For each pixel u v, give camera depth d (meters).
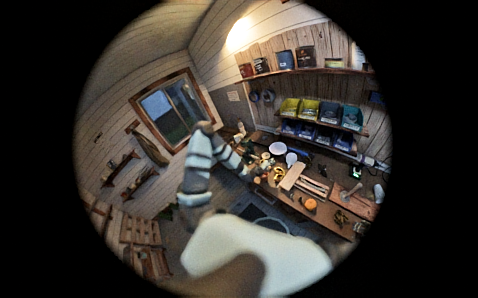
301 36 0.252
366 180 0.259
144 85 0.838
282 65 0.392
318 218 0.322
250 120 1.187
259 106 0.913
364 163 0.249
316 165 0.557
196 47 0.847
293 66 0.374
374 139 0.219
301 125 0.626
